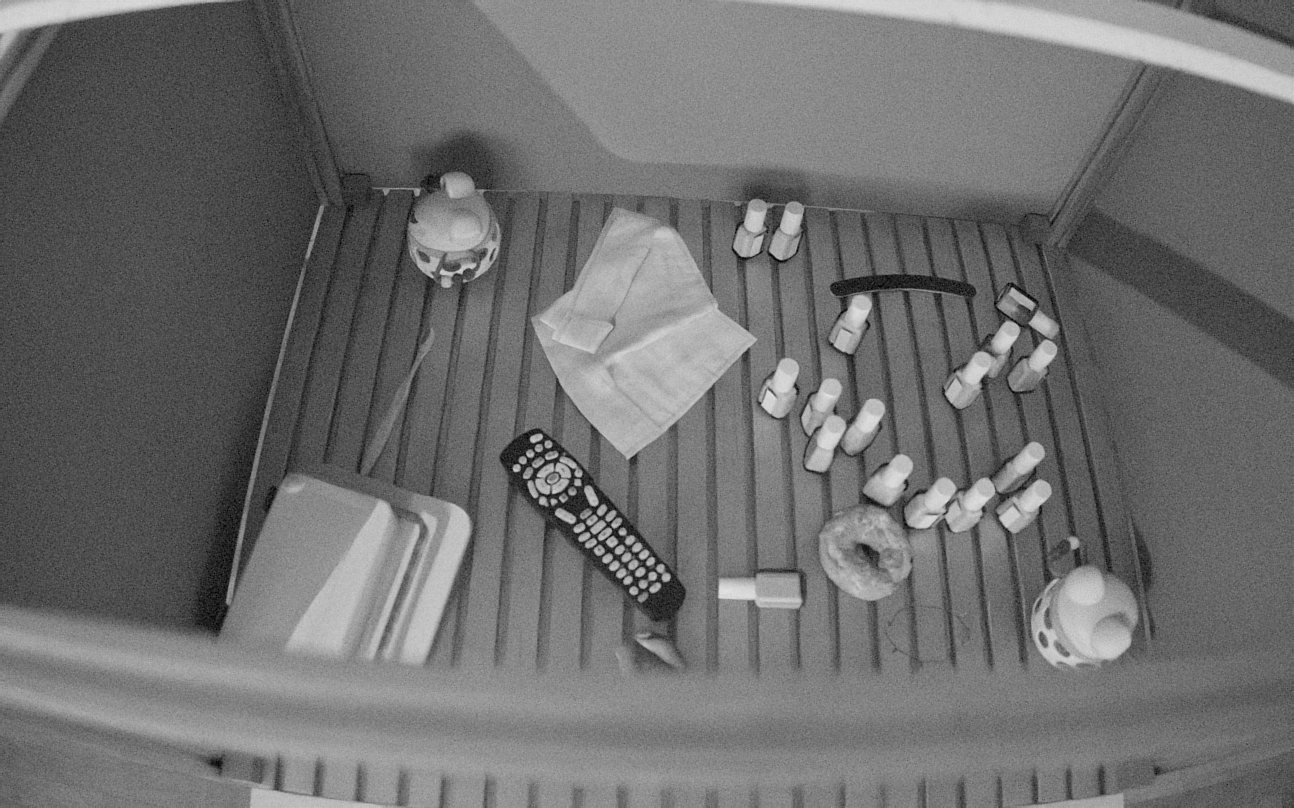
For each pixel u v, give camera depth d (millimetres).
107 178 534
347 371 912
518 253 980
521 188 1020
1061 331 976
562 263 976
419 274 961
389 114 913
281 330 906
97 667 228
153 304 621
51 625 226
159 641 228
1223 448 700
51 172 463
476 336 926
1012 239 1035
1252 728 226
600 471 859
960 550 834
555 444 844
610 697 229
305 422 868
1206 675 235
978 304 979
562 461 834
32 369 463
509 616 786
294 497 753
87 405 532
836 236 1030
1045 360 864
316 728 220
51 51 438
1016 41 790
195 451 708
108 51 507
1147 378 839
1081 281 988
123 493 584
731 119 914
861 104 885
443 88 880
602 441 874
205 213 700
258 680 226
